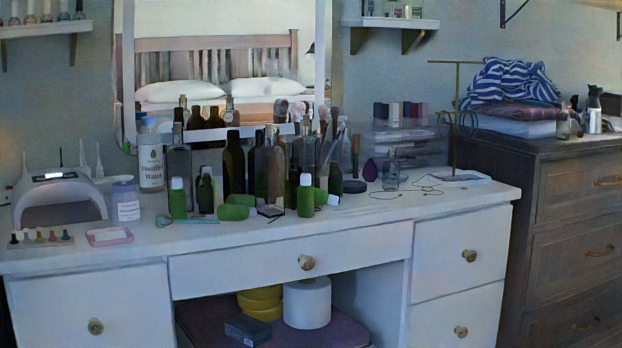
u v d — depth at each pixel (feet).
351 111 5.695
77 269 3.284
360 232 4.079
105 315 3.349
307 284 4.516
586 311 5.623
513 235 5.054
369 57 5.671
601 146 5.096
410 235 4.288
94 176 4.686
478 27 6.226
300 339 4.339
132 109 4.526
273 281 3.840
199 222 3.788
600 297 5.736
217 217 3.963
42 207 3.991
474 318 4.803
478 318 4.827
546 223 4.985
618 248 5.683
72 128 4.523
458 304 4.673
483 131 5.291
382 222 4.150
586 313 5.632
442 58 6.074
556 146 4.766
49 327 3.188
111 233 3.528
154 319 3.504
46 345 3.194
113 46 4.353
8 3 4.050
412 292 4.411
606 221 5.452
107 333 3.373
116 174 4.774
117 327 3.398
